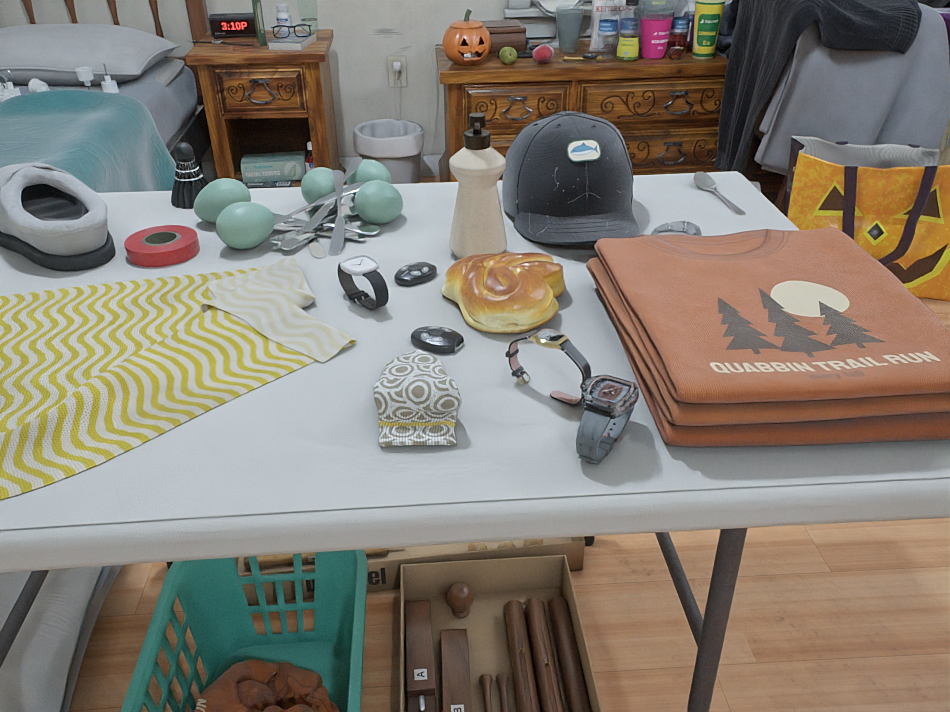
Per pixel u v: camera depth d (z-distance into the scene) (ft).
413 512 2.152
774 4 8.130
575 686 4.381
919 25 7.870
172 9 10.255
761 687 4.512
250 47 9.259
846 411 2.285
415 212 3.880
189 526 2.121
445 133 10.837
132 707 3.625
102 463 2.322
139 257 3.386
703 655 3.066
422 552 5.361
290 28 9.881
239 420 2.486
